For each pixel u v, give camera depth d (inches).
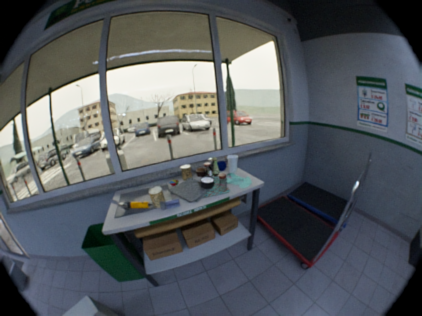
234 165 43.86
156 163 47.26
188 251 39.71
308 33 45.65
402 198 17.89
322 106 60.91
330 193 62.60
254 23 42.94
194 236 39.95
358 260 23.94
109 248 27.89
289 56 53.23
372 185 38.36
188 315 24.56
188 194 33.70
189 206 30.23
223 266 43.14
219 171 43.15
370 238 28.58
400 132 18.41
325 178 69.47
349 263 25.65
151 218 26.59
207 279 38.20
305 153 80.75
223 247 40.46
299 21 45.01
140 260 41.92
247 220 66.13
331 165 64.19
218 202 31.89
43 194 26.37
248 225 62.71
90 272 32.02
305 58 57.66
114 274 30.74
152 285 34.54
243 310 25.21
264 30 46.95
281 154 68.42
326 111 59.47
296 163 78.21
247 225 62.81
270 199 75.38
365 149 41.30
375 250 21.33
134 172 43.55
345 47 30.57
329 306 14.95
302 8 35.97
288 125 69.61
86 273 30.61
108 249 27.81
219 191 35.05
